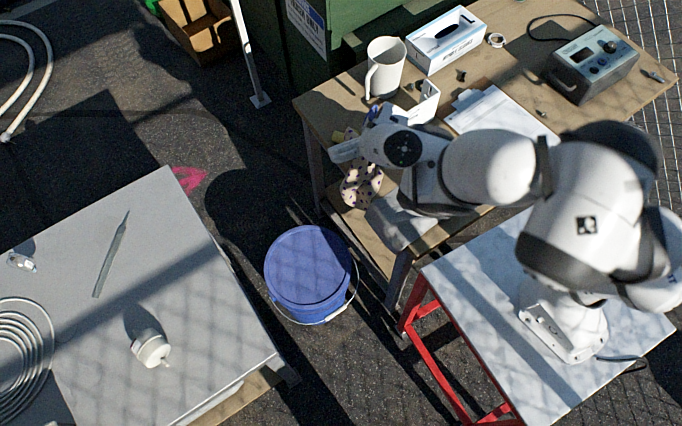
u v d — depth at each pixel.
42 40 2.672
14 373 1.067
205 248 1.206
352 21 1.654
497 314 1.085
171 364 1.072
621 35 1.527
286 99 2.409
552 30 1.541
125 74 2.518
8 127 2.375
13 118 2.401
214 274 1.171
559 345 1.039
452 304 1.099
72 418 1.019
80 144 2.307
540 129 1.349
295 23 1.846
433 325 1.844
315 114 1.404
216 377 1.056
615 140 0.506
